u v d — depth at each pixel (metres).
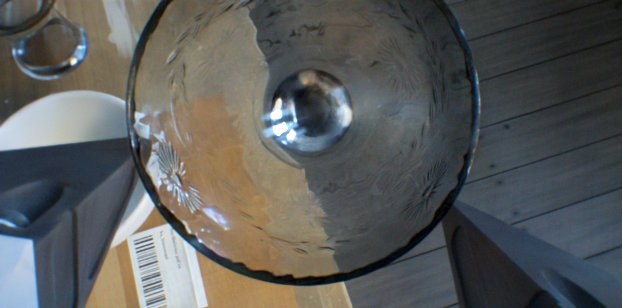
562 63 1.529
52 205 0.083
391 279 1.293
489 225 0.123
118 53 0.488
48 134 0.409
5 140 0.382
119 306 0.400
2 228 0.069
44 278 0.072
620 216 1.357
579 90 1.495
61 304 0.086
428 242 1.328
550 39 1.559
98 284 0.406
